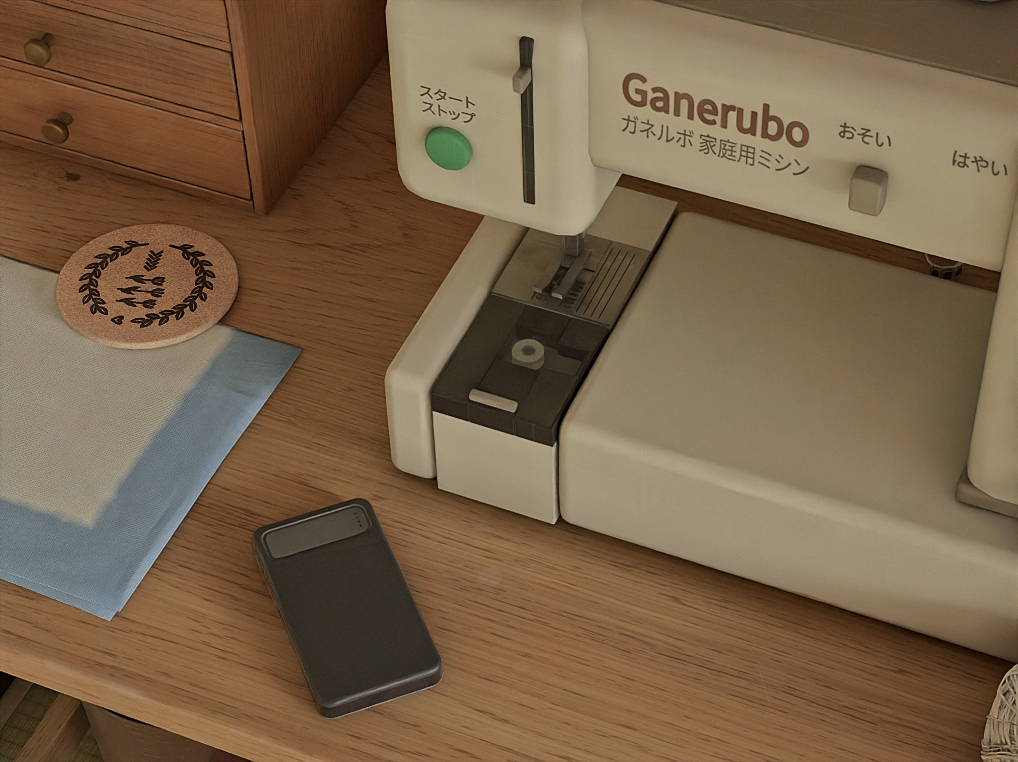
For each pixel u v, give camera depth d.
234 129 1.287
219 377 1.234
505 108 1.011
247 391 1.227
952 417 1.098
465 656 1.108
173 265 1.291
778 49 0.959
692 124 0.985
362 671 1.088
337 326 1.264
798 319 1.146
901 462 1.080
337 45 1.352
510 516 1.168
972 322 1.141
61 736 1.793
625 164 1.018
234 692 1.097
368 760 1.069
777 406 1.106
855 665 1.099
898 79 0.944
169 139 1.313
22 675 1.130
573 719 1.082
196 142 1.306
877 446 1.087
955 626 1.082
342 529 1.149
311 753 1.073
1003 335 0.982
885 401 1.106
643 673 1.099
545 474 1.129
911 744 1.068
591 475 1.115
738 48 0.962
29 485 1.186
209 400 1.223
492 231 1.195
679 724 1.078
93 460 1.197
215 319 1.261
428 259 1.298
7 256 1.308
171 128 1.306
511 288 1.166
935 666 1.098
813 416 1.101
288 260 1.301
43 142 1.363
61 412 1.221
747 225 1.311
